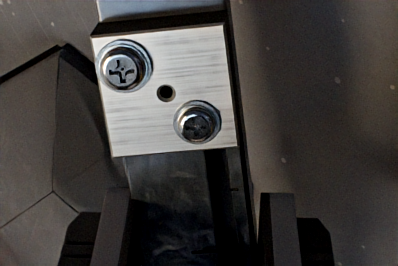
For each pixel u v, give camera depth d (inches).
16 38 11.69
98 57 6.53
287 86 8.78
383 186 8.62
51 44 11.21
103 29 6.64
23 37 11.57
